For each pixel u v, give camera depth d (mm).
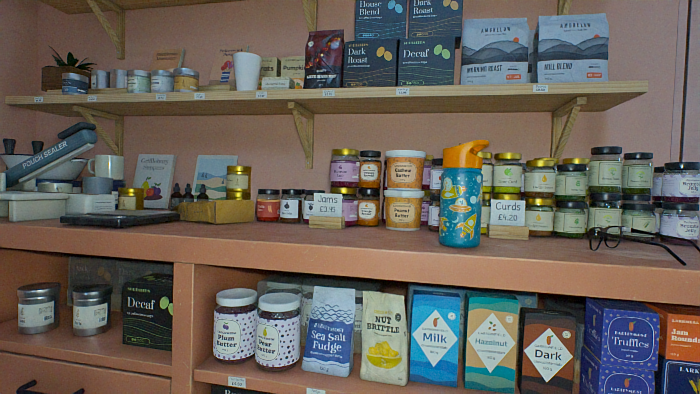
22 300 807
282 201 958
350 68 1007
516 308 629
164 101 1110
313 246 620
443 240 649
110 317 854
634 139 1044
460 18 959
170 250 678
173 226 812
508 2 1105
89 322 810
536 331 622
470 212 628
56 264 996
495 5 1113
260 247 640
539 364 622
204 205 883
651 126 1035
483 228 841
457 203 630
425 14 979
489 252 600
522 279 553
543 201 826
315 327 699
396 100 1003
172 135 1353
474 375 642
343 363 676
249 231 768
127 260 966
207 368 687
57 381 743
